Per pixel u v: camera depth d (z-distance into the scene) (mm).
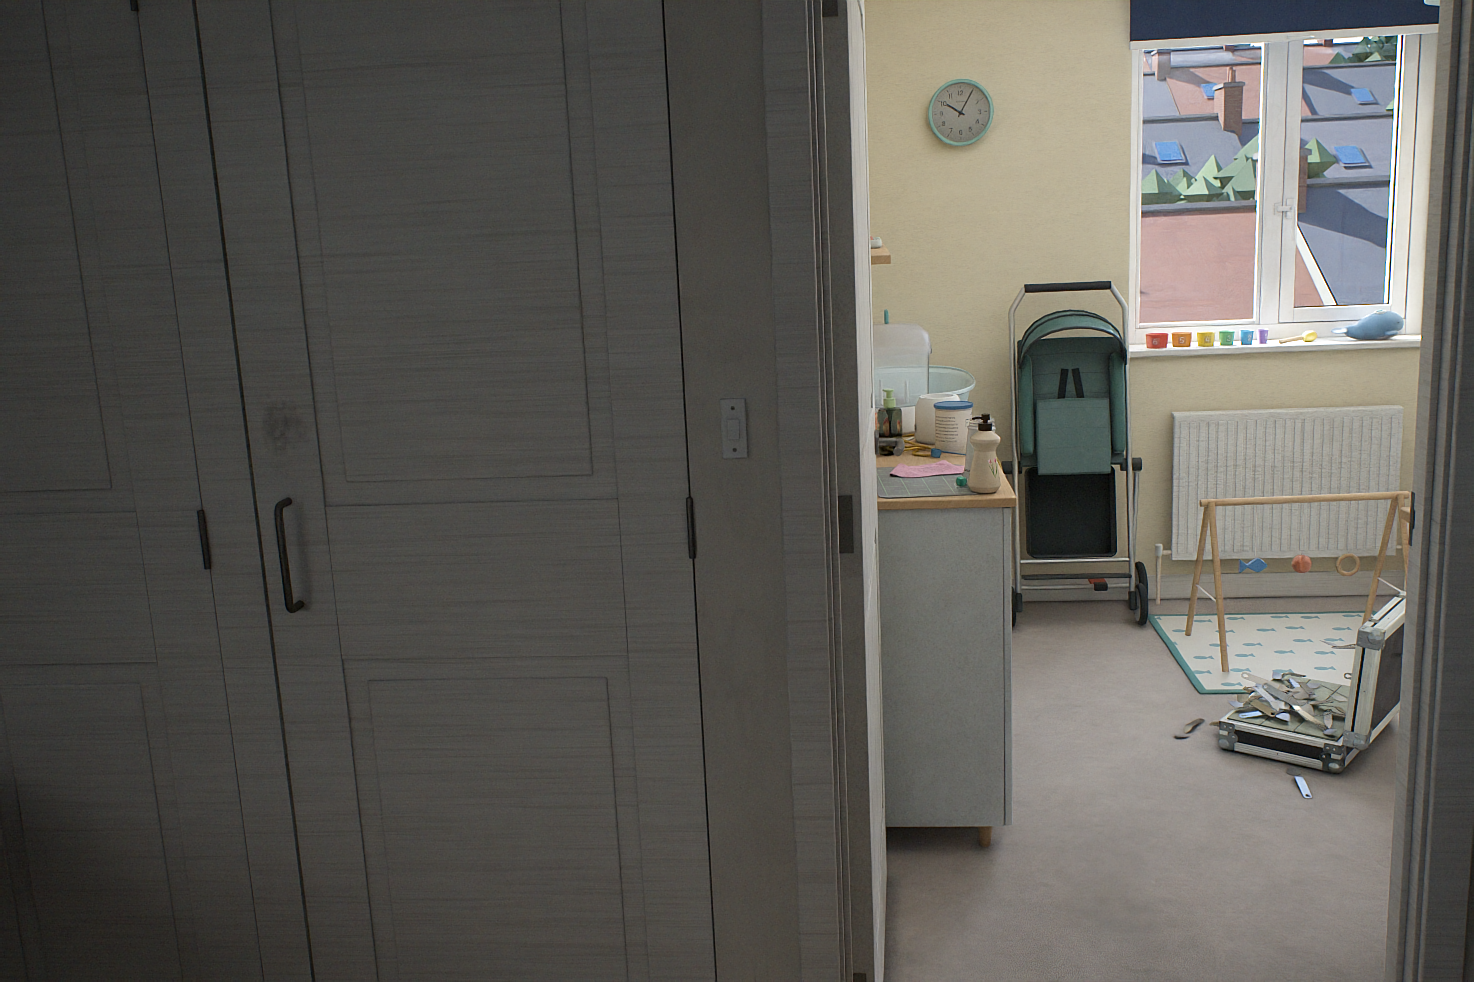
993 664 3027
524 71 1828
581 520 1952
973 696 3047
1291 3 4530
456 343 1915
